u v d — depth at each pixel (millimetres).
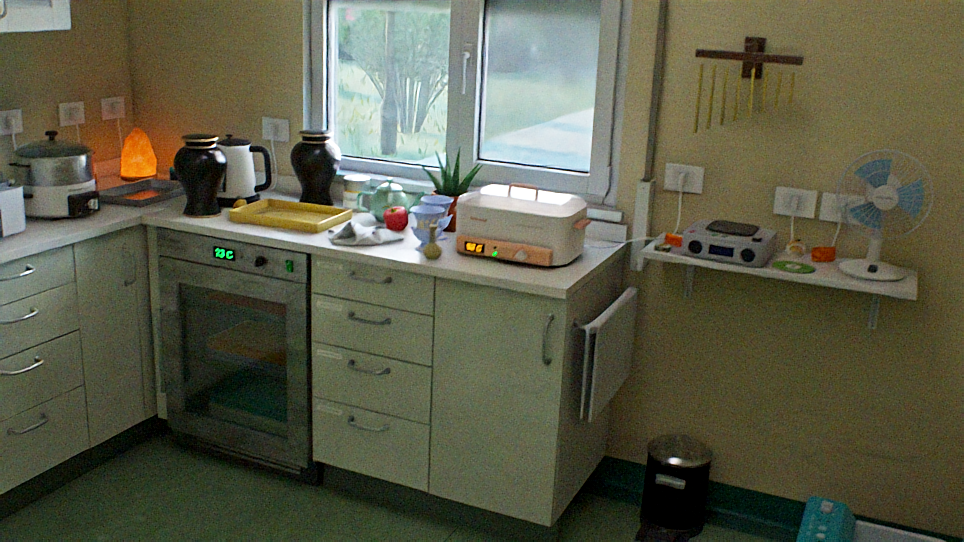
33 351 2868
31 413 2896
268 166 3346
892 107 2670
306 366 3040
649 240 3059
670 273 3063
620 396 3241
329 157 3288
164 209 3257
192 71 3666
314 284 2966
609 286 2983
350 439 3055
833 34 2689
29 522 2929
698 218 2982
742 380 3048
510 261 2823
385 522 3039
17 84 3315
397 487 3109
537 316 2669
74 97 3558
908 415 2855
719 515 3160
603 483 3337
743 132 2861
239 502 3112
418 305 2825
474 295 2737
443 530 3009
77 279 2986
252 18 3493
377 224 3180
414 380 2895
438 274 2745
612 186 3121
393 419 2964
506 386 2766
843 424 2945
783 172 2840
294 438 3133
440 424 2895
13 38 3268
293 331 3026
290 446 3149
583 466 3041
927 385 2811
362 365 2964
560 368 2679
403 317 2857
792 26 2730
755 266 2681
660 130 2965
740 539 3024
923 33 2591
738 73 2724
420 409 2912
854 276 2646
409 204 3383
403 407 2937
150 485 3186
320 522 3021
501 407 2790
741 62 2814
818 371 2939
